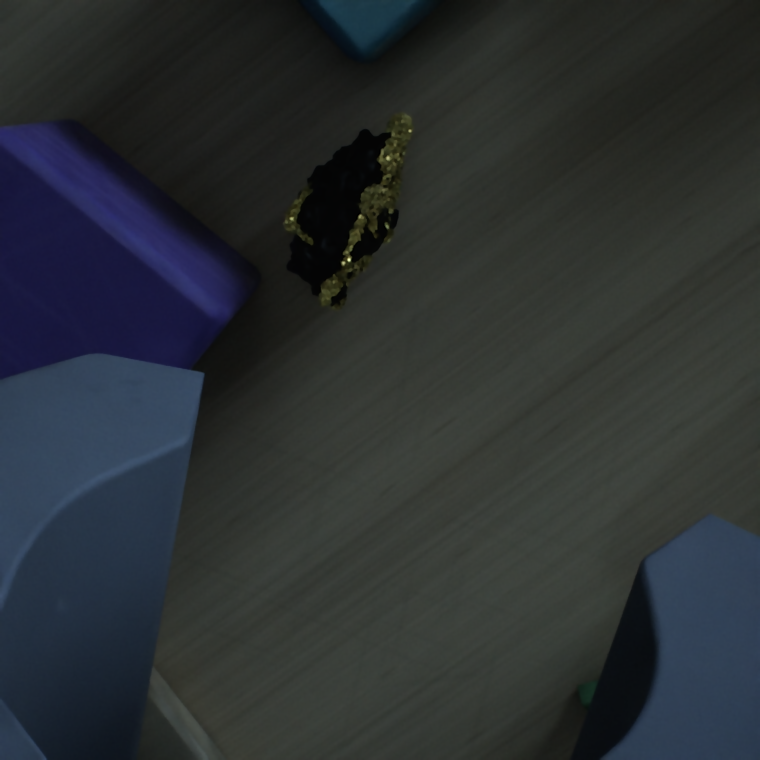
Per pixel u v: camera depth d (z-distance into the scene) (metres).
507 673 0.349
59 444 0.131
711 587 0.136
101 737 0.146
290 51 0.326
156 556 0.142
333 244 0.278
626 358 0.335
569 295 0.333
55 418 0.137
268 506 0.344
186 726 0.345
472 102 0.326
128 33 0.327
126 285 0.276
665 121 0.326
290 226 0.279
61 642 0.129
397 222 0.332
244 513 0.345
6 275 0.276
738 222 0.329
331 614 0.348
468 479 0.341
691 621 0.127
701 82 0.324
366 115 0.328
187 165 0.331
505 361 0.336
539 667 0.349
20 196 0.273
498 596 0.346
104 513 0.128
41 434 0.132
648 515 0.341
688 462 0.339
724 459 0.338
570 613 0.346
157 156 0.331
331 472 0.342
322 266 0.281
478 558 0.344
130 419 0.141
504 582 0.345
